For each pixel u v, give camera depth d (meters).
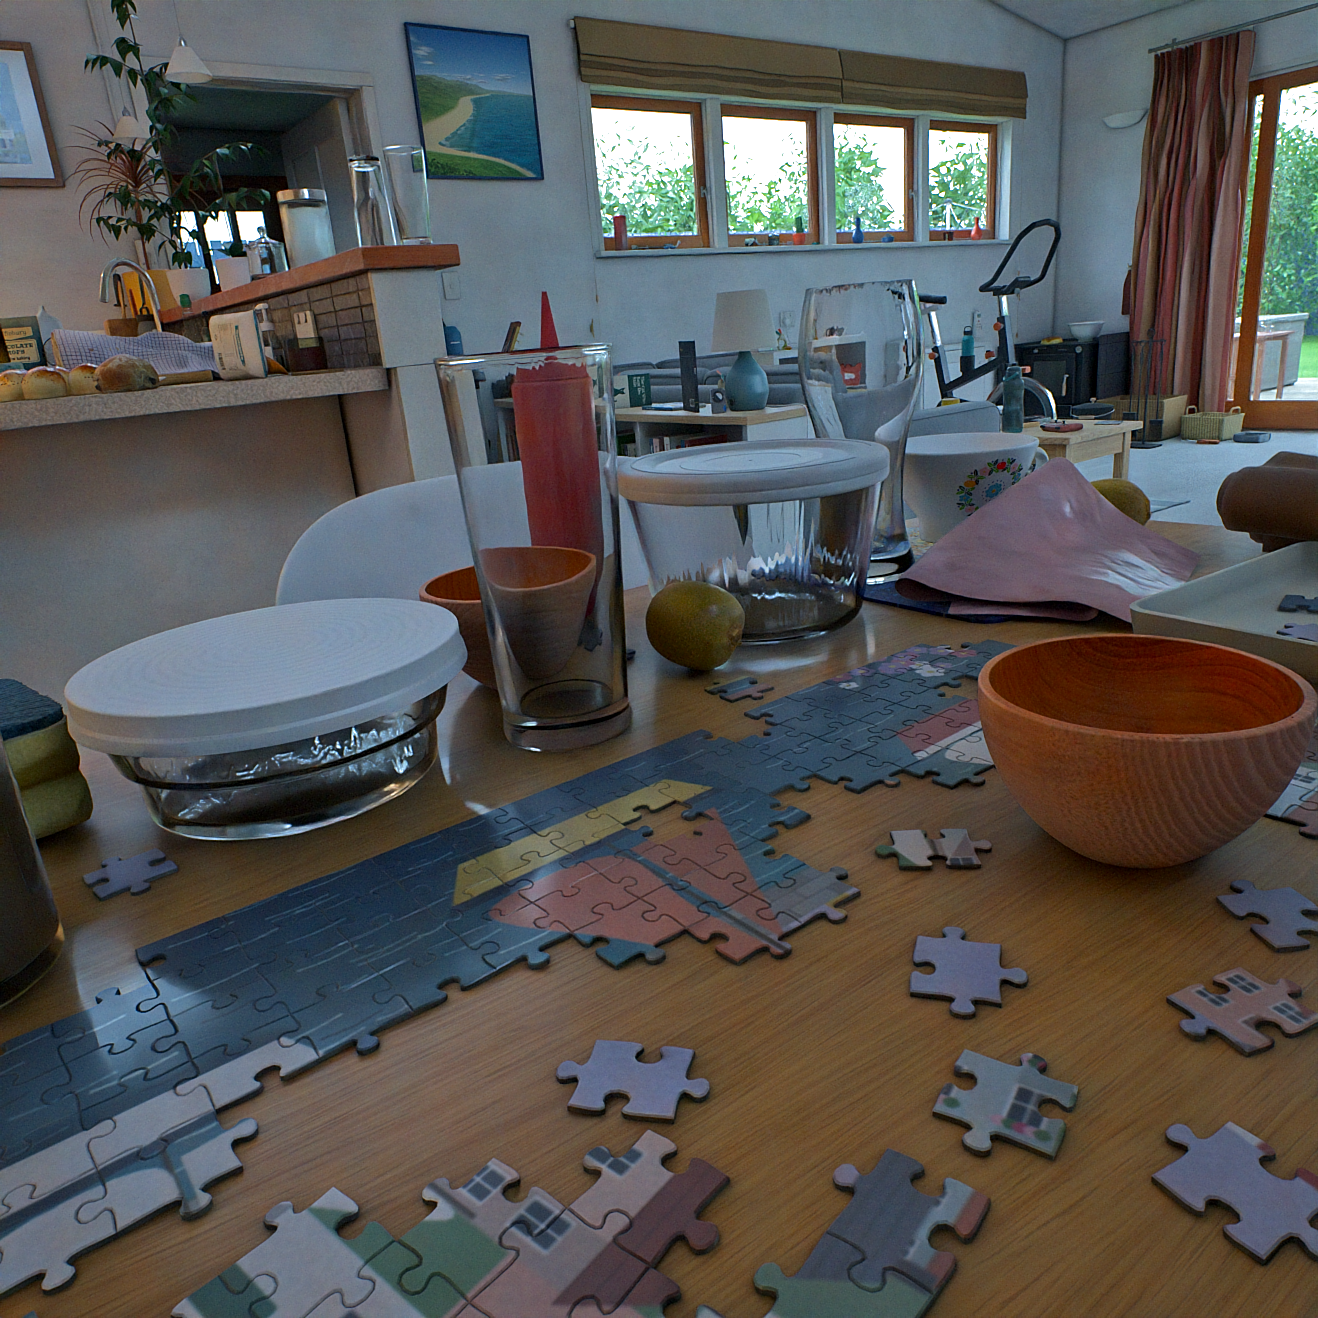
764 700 0.496
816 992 0.278
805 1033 0.263
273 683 0.382
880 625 0.599
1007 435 0.802
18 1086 0.265
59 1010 0.299
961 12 6.118
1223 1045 0.246
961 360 5.611
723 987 0.284
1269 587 0.593
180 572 2.088
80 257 3.689
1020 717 0.307
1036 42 6.583
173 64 2.693
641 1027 0.270
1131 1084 0.236
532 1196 0.217
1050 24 6.525
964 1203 0.207
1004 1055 0.249
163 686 0.390
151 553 2.048
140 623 2.063
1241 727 0.340
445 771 0.445
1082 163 6.864
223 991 0.298
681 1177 0.219
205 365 2.280
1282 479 0.631
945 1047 0.253
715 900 0.323
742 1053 0.257
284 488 2.179
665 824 0.380
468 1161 0.231
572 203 4.829
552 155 4.716
